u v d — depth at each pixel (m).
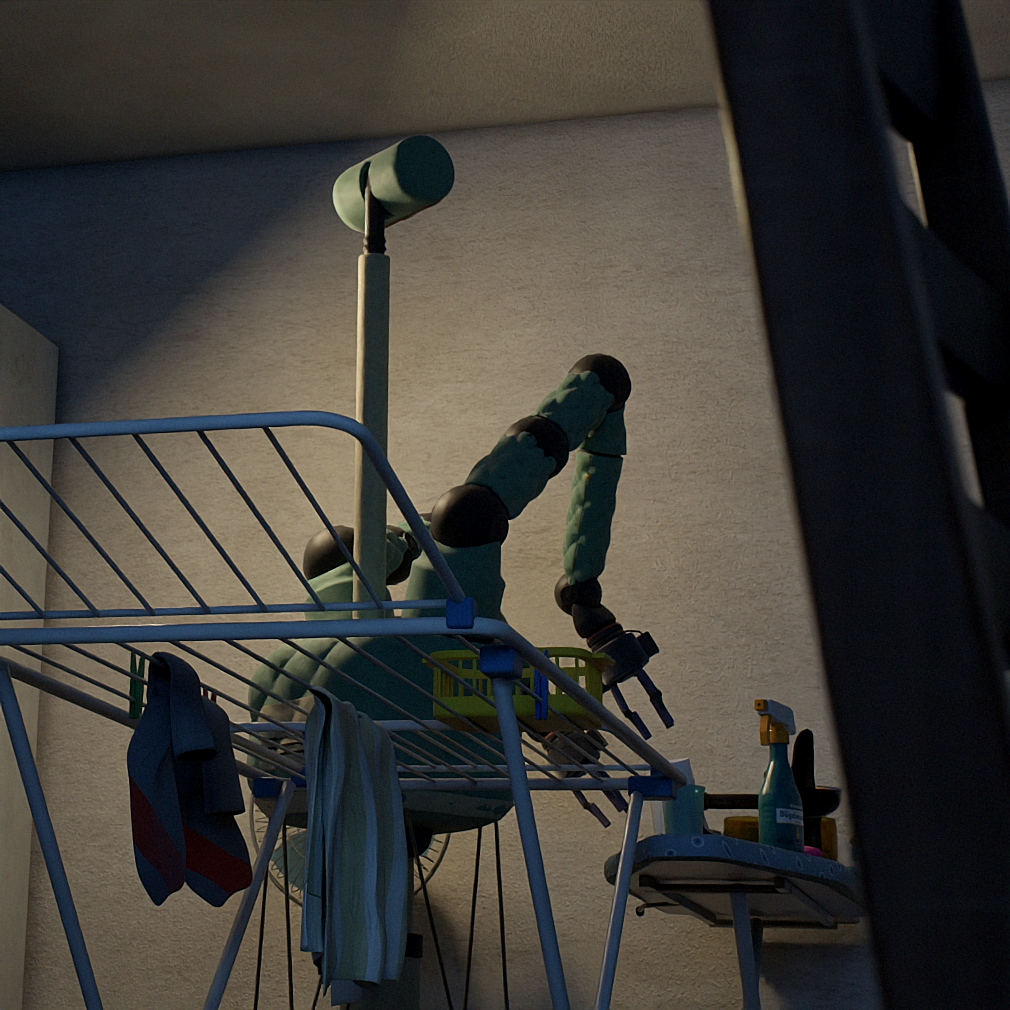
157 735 2.460
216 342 5.385
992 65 4.911
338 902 2.624
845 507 0.491
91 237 5.569
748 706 4.767
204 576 5.227
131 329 5.464
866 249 0.505
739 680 4.788
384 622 2.225
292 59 5.024
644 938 4.701
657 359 5.039
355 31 4.882
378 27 4.860
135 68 5.100
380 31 4.877
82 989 2.595
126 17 4.864
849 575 0.487
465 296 5.222
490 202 5.268
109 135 5.456
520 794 2.330
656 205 5.141
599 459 4.061
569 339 5.115
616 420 4.044
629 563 4.930
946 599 0.478
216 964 4.964
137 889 5.067
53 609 5.321
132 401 5.409
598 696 2.764
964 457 4.774
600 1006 2.735
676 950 4.674
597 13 4.758
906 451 0.490
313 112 5.283
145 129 5.414
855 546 0.488
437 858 4.880
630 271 5.116
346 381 5.254
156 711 2.458
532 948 4.765
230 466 5.284
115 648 5.245
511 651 2.256
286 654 3.869
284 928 4.940
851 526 0.490
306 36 4.914
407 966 3.732
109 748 5.181
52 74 5.147
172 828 2.487
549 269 5.177
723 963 4.639
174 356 5.408
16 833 5.072
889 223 0.506
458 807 3.730
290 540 5.187
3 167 5.668
